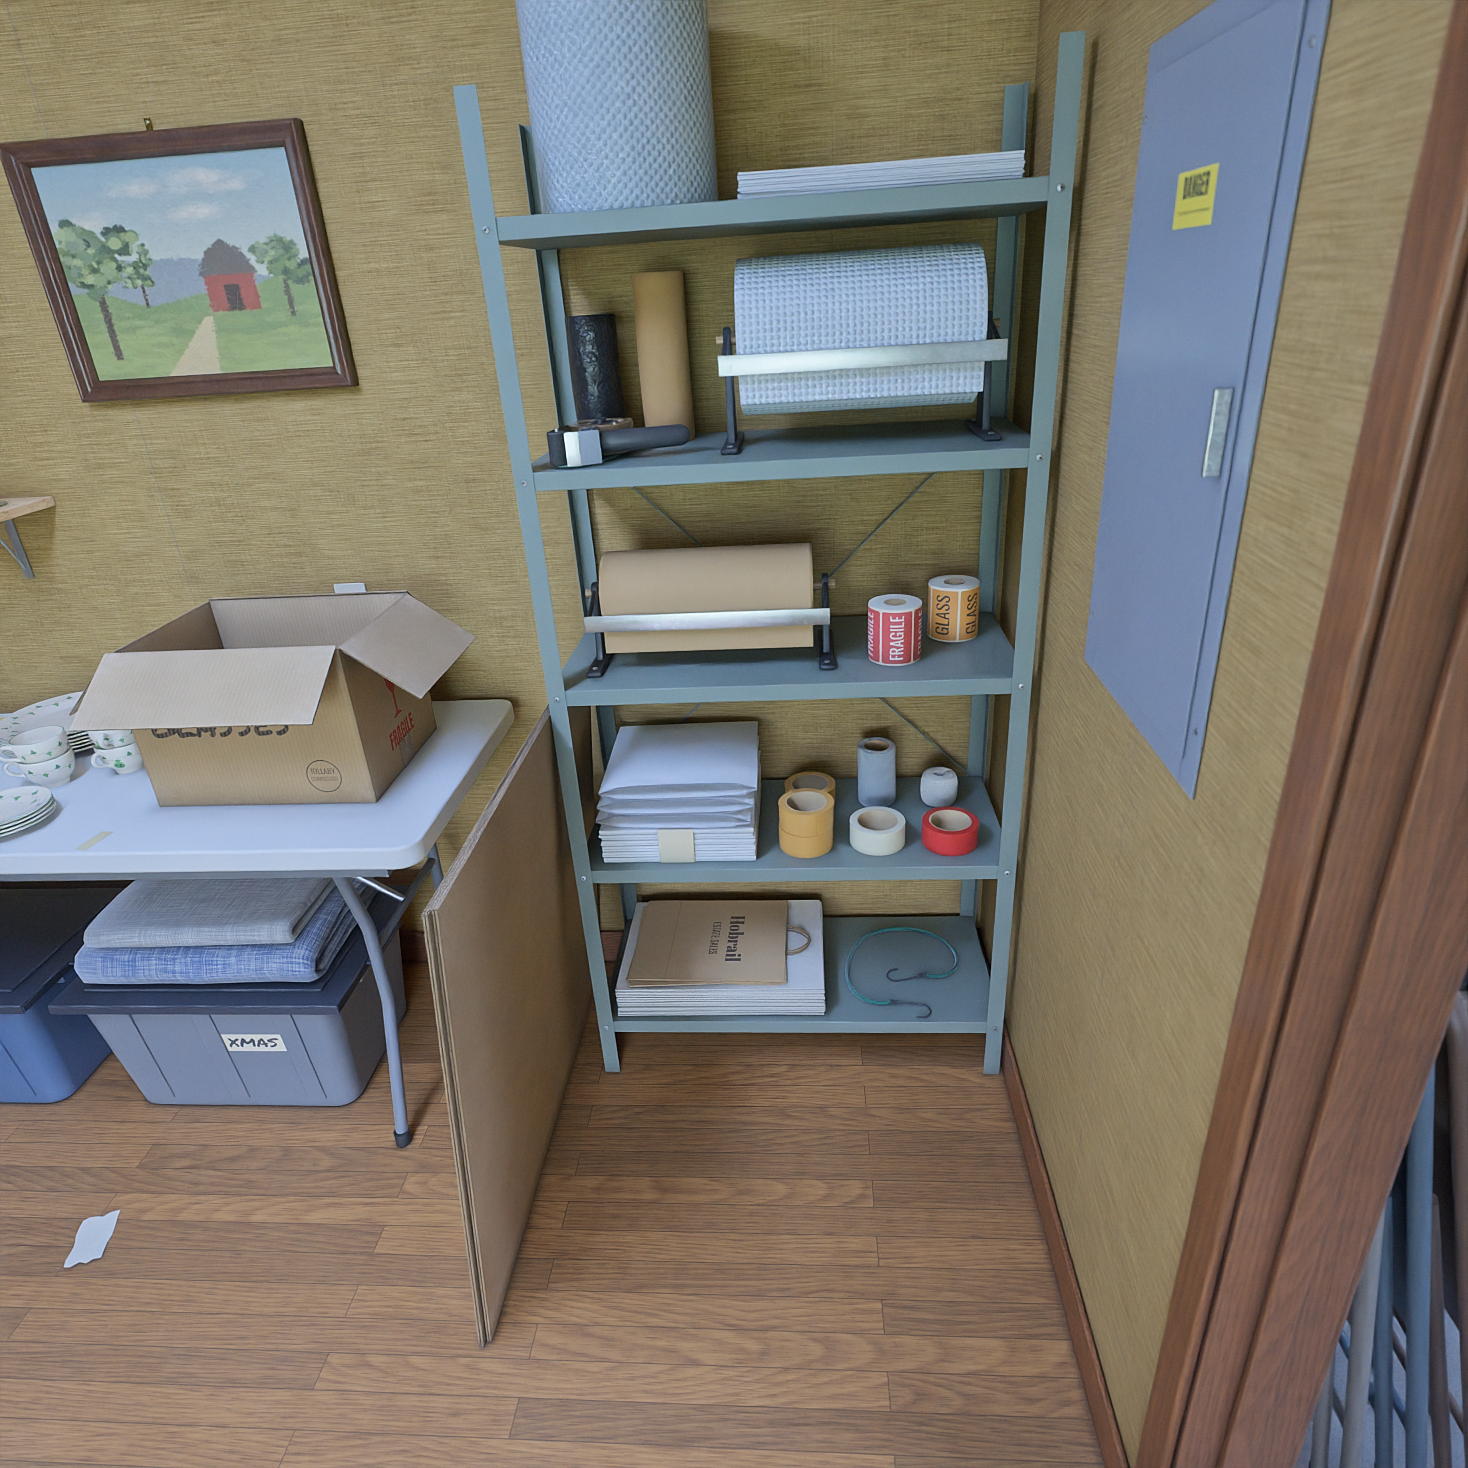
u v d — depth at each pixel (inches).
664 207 52.10
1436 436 23.15
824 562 75.19
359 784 64.68
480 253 53.66
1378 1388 45.06
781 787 81.62
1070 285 53.91
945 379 56.80
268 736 63.57
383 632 65.05
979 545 73.76
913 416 69.99
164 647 67.47
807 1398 55.76
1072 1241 58.82
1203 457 35.89
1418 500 23.83
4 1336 62.22
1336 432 27.42
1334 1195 33.75
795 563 64.50
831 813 70.80
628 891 89.26
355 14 61.66
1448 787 26.66
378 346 70.46
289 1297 63.48
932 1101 75.23
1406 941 28.96
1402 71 24.03
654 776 70.31
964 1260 62.96
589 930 73.90
